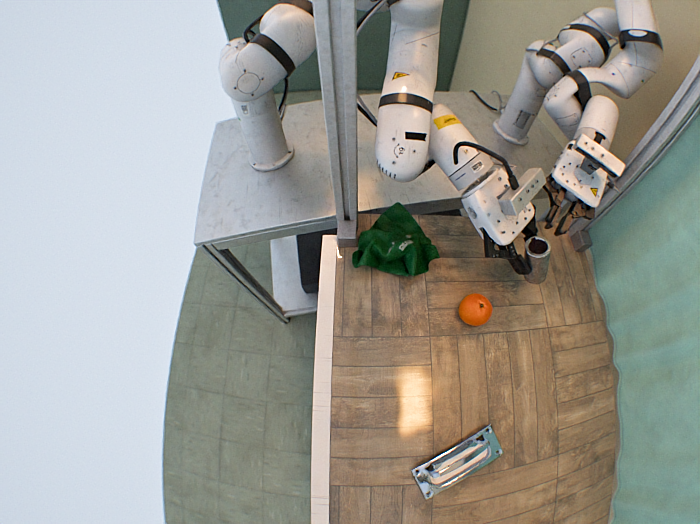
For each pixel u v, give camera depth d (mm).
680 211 245
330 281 498
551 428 361
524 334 442
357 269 504
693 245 224
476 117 739
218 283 1387
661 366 276
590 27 303
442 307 470
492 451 344
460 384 410
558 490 302
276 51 340
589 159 313
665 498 139
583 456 324
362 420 390
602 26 298
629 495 226
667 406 229
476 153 363
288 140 670
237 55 334
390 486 340
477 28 1331
